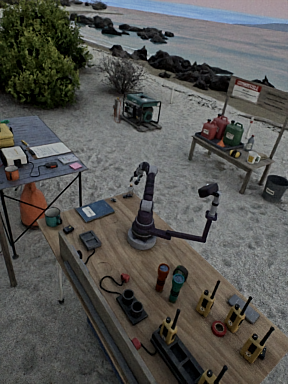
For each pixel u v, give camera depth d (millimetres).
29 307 1904
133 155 4080
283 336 1175
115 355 985
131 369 930
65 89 5250
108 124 5015
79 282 1206
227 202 3328
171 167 3910
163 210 3033
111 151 4101
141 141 4552
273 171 4216
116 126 4981
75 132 4526
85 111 5454
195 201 3260
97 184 3305
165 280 1345
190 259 1482
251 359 1050
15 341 1708
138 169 1655
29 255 2282
